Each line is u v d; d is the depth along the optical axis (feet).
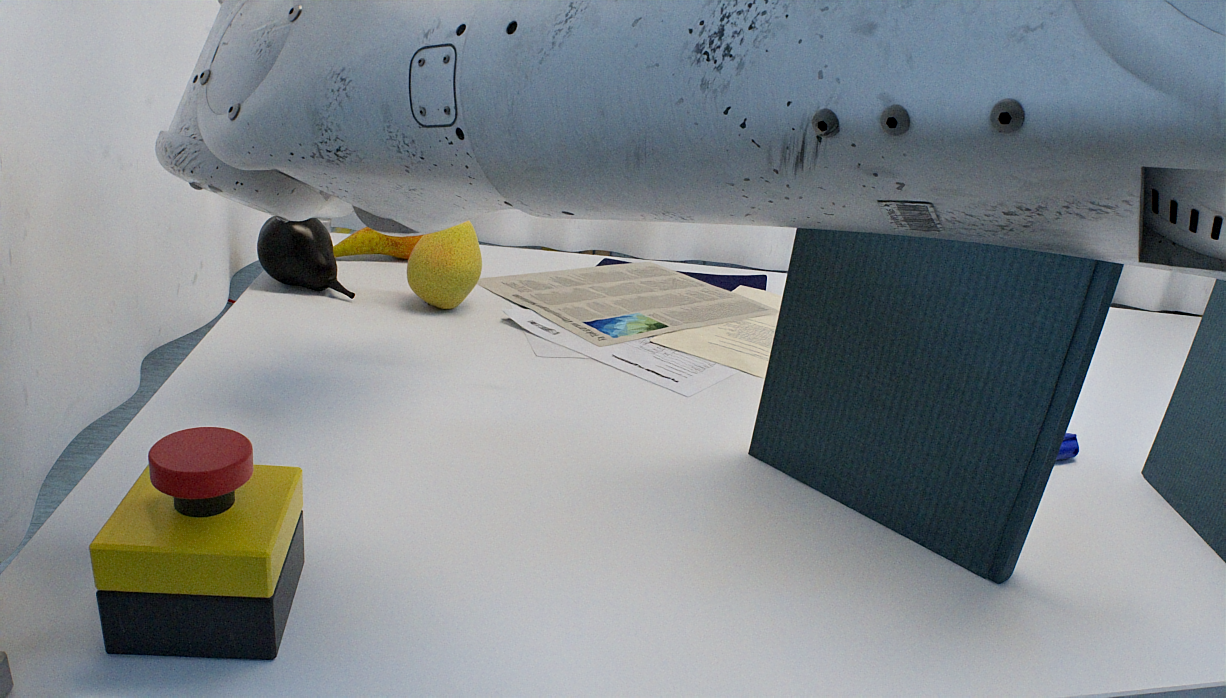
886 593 1.338
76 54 1.314
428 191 0.864
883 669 1.150
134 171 1.559
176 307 1.921
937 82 0.451
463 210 0.913
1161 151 0.385
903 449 1.502
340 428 1.634
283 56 0.837
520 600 1.202
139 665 0.954
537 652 1.098
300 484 1.136
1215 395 1.704
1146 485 1.894
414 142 0.781
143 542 0.921
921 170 0.497
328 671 1.002
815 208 0.596
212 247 2.050
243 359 1.886
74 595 1.048
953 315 1.394
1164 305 4.066
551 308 2.566
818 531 1.508
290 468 1.135
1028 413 1.318
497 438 1.695
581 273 3.048
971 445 1.401
